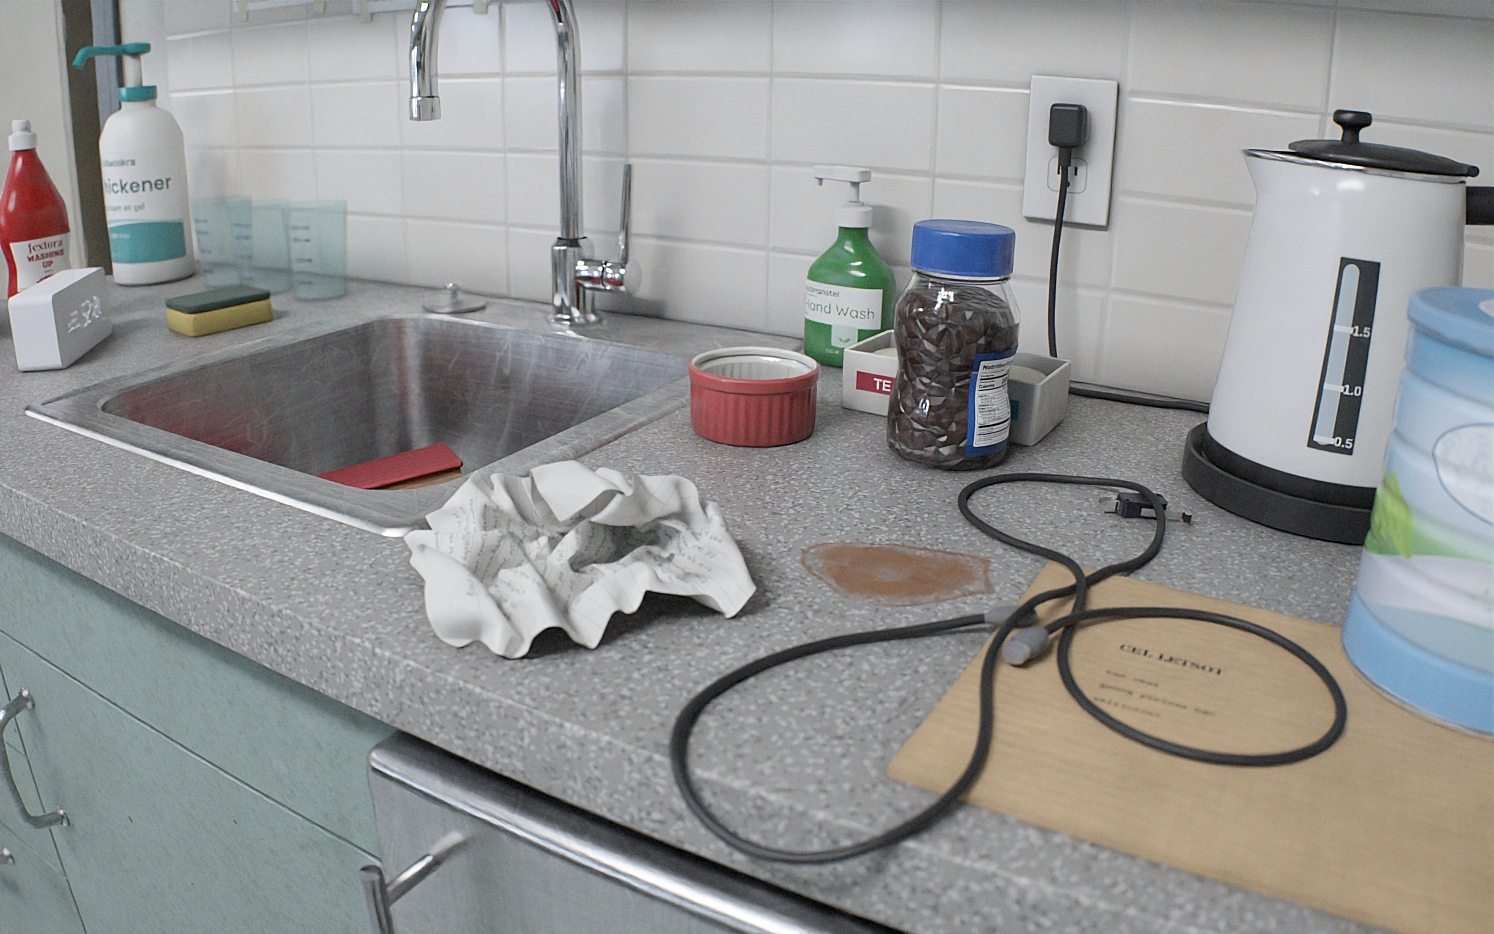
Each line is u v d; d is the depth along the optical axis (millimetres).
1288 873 321
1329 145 559
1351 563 551
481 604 472
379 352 1098
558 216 1112
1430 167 525
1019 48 827
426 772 495
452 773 493
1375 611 424
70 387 867
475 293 1206
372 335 1088
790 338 995
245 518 608
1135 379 857
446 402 1107
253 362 966
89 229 3181
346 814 608
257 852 688
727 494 649
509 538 538
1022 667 453
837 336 903
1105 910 321
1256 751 387
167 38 1370
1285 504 586
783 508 629
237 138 1345
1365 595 434
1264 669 444
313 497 629
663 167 1031
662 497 538
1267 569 547
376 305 1133
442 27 1119
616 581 499
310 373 1026
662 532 545
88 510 615
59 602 745
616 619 504
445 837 492
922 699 439
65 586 730
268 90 1289
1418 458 397
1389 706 410
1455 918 293
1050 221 857
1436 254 537
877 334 891
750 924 408
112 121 1234
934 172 896
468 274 1199
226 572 542
